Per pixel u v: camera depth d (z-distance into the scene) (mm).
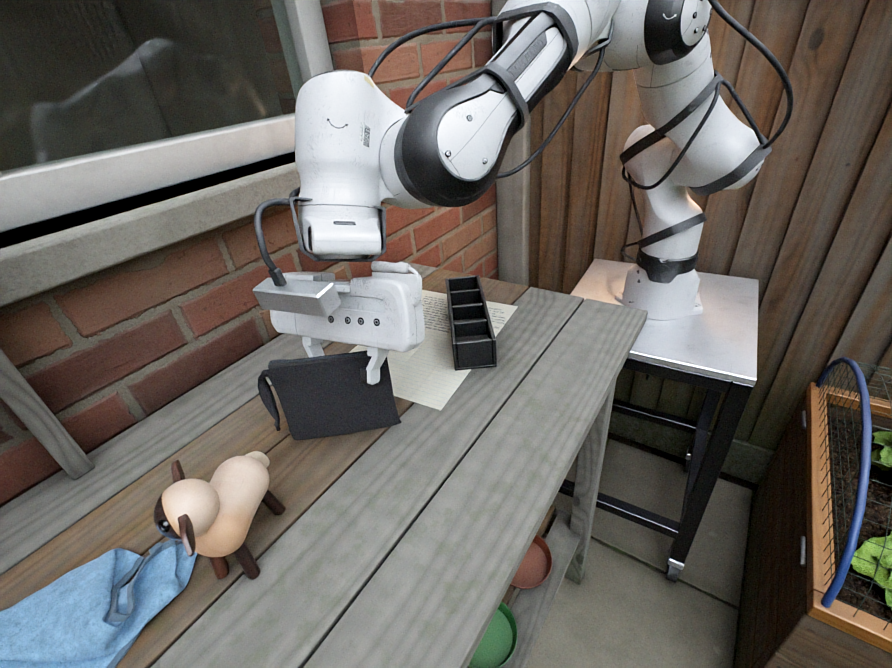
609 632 1076
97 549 454
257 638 368
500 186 1332
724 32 903
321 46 822
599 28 519
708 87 679
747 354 832
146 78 1768
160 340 635
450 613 370
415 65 929
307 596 393
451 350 695
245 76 1438
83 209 587
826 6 806
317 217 430
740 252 1084
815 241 993
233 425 596
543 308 777
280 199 419
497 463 498
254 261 729
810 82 869
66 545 462
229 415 615
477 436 538
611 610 1117
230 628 377
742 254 1084
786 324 1113
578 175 1216
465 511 450
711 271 1148
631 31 554
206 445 568
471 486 475
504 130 409
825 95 869
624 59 590
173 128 1845
